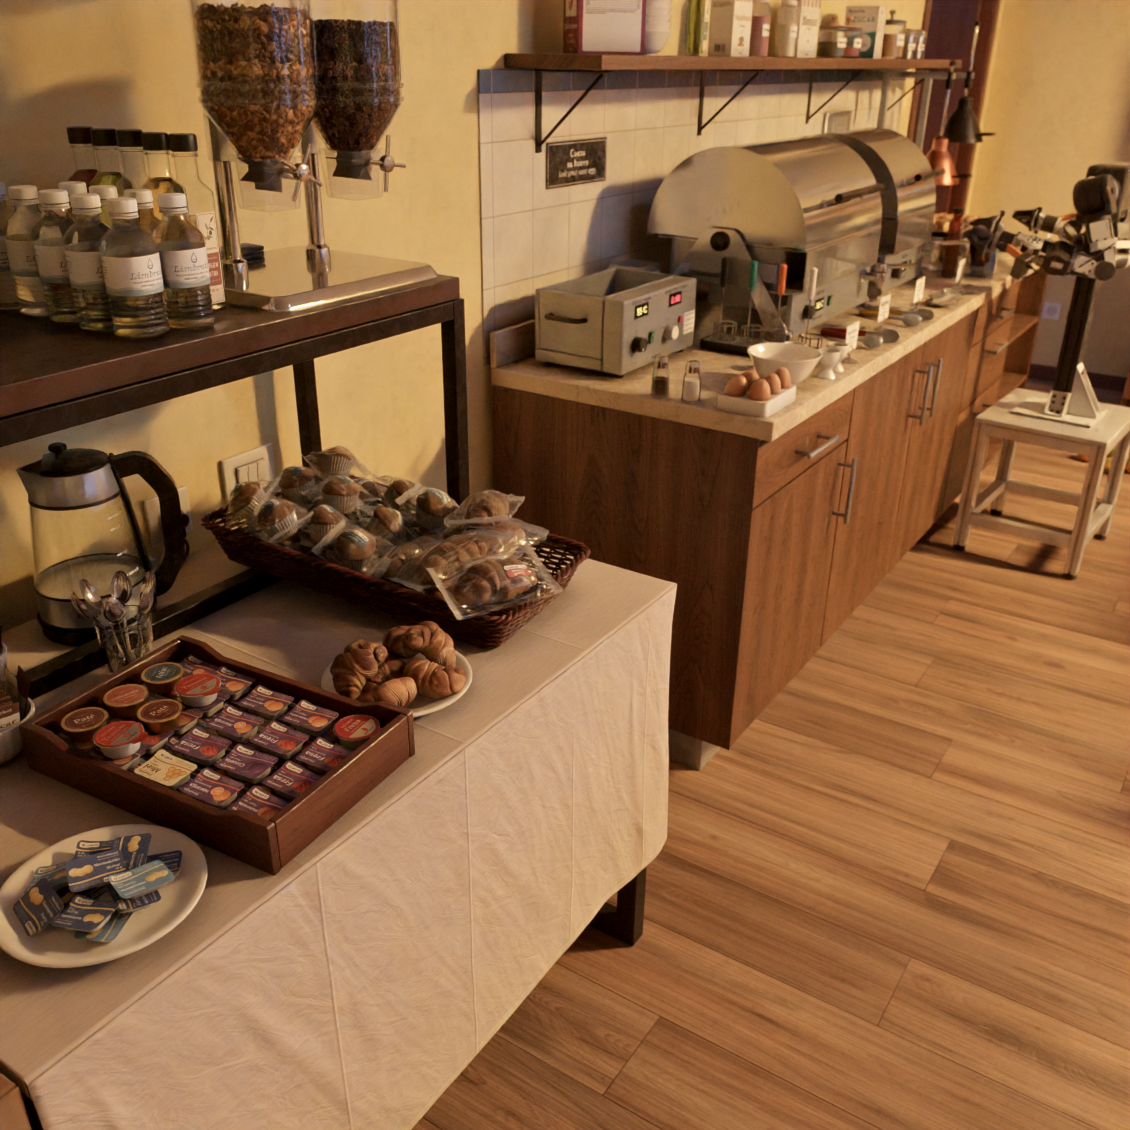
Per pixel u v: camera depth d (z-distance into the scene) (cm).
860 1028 187.8
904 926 210.0
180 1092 105.1
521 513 254.0
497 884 149.0
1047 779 253.6
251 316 139.3
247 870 112.4
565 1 229.7
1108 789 250.6
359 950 124.7
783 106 341.6
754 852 228.9
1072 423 344.9
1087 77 512.6
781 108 340.7
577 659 152.8
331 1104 128.0
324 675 143.5
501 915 152.3
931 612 329.3
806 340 249.3
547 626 161.1
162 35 158.9
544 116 239.7
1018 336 438.9
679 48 281.3
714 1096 175.1
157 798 116.6
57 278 129.7
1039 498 416.4
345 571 157.1
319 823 116.8
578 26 224.1
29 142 146.6
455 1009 147.7
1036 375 572.0
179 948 102.5
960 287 332.9
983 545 375.3
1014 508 406.8
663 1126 170.1
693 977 197.6
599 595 170.6
